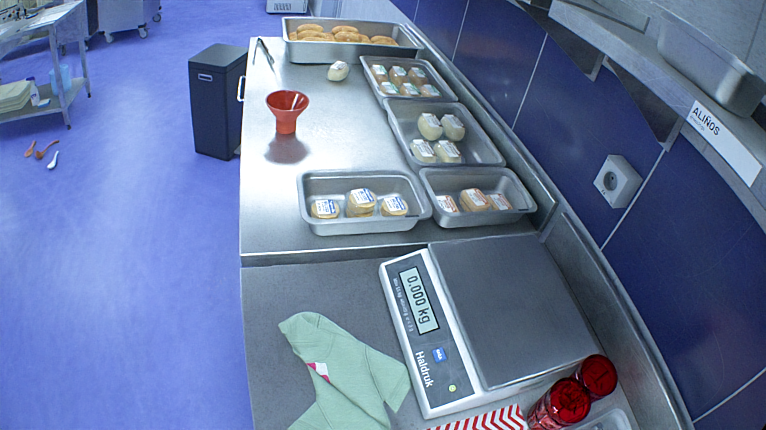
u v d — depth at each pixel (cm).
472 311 63.6
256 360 59.6
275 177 92.5
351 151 104.8
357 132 111.9
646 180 64.0
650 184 63.1
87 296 147.2
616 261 72.6
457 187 98.3
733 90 27.3
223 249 185.5
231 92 207.2
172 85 293.8
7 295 129.7
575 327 63.6
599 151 76.4
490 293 66.9
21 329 121.3
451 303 64.8
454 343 60.8
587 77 77.0
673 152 56.8
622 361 64.6
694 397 47.8
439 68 140.8
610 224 74.3
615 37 37.0
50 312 134.1
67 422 101.8
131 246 174.1
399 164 104.1
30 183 186.4
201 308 159.6
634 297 67.1
